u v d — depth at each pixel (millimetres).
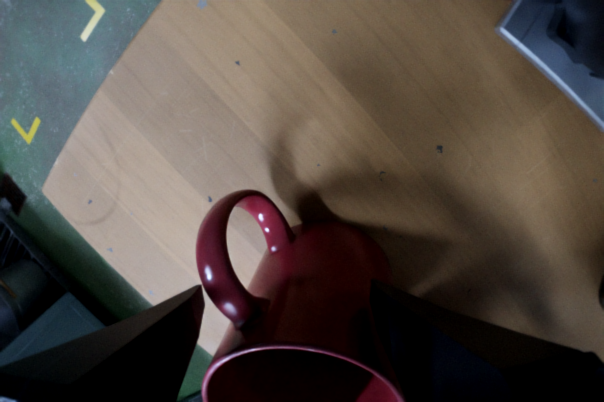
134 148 197
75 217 223
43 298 1231
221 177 196
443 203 184
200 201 203
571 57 134
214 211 137
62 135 1053
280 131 182
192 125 187
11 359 873
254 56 169
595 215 172
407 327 98
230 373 152
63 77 975
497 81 156
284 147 184
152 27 169
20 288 1108
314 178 189
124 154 199
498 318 207
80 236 1202
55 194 219
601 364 54
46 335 1031
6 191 1189
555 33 127
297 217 199
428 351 86
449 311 92
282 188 193
